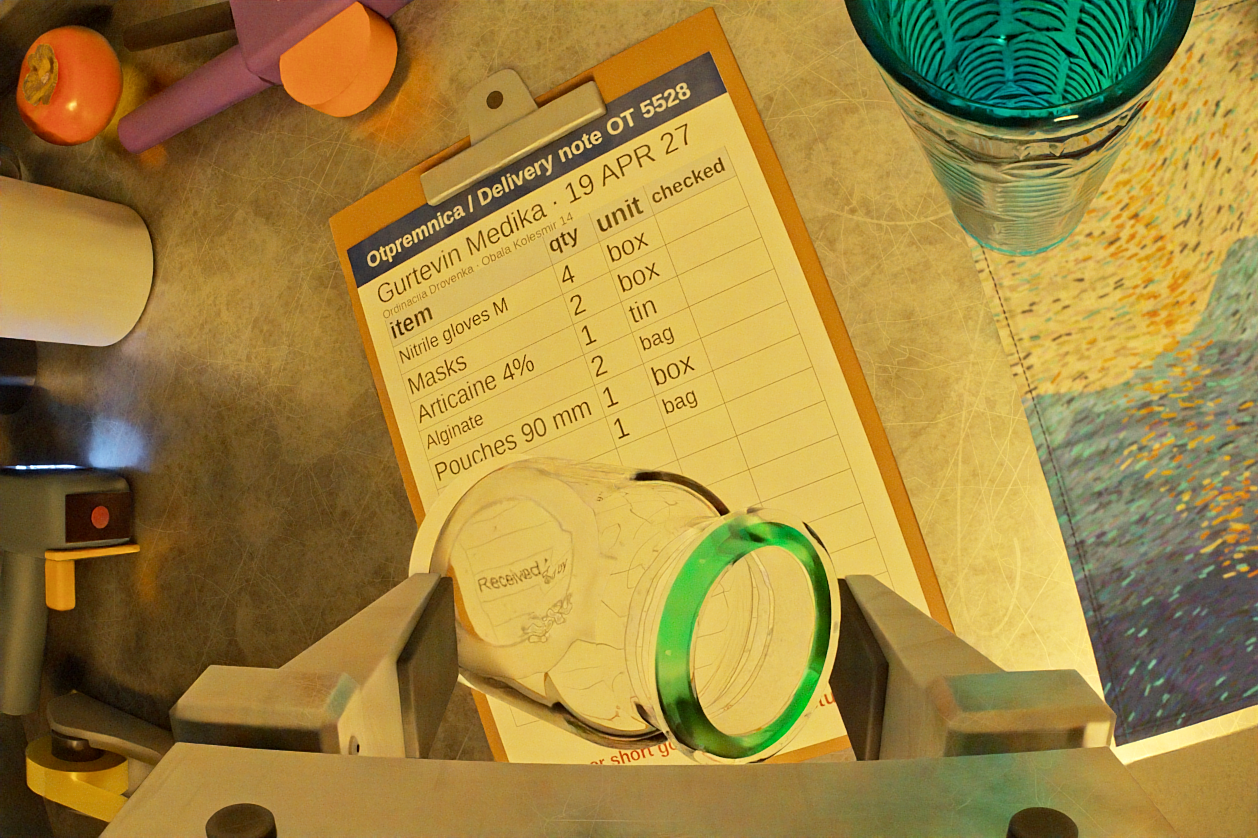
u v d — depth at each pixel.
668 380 0.433
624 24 0.445
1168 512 0.357
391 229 0.487
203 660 0.544
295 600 0.516
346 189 0.504
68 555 0.512
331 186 0.508
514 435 0.461
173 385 0.552
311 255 0.512
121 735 0.530
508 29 0.468
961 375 0.390
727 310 0.423
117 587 0.572
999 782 0.085
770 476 0.416
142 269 0.549
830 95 0.409
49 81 0.531
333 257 0.507
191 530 0.546
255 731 0.098
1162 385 0.358
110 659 0.577
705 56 0.426
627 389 0.440
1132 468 0.363
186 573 0.548
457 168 0.466
